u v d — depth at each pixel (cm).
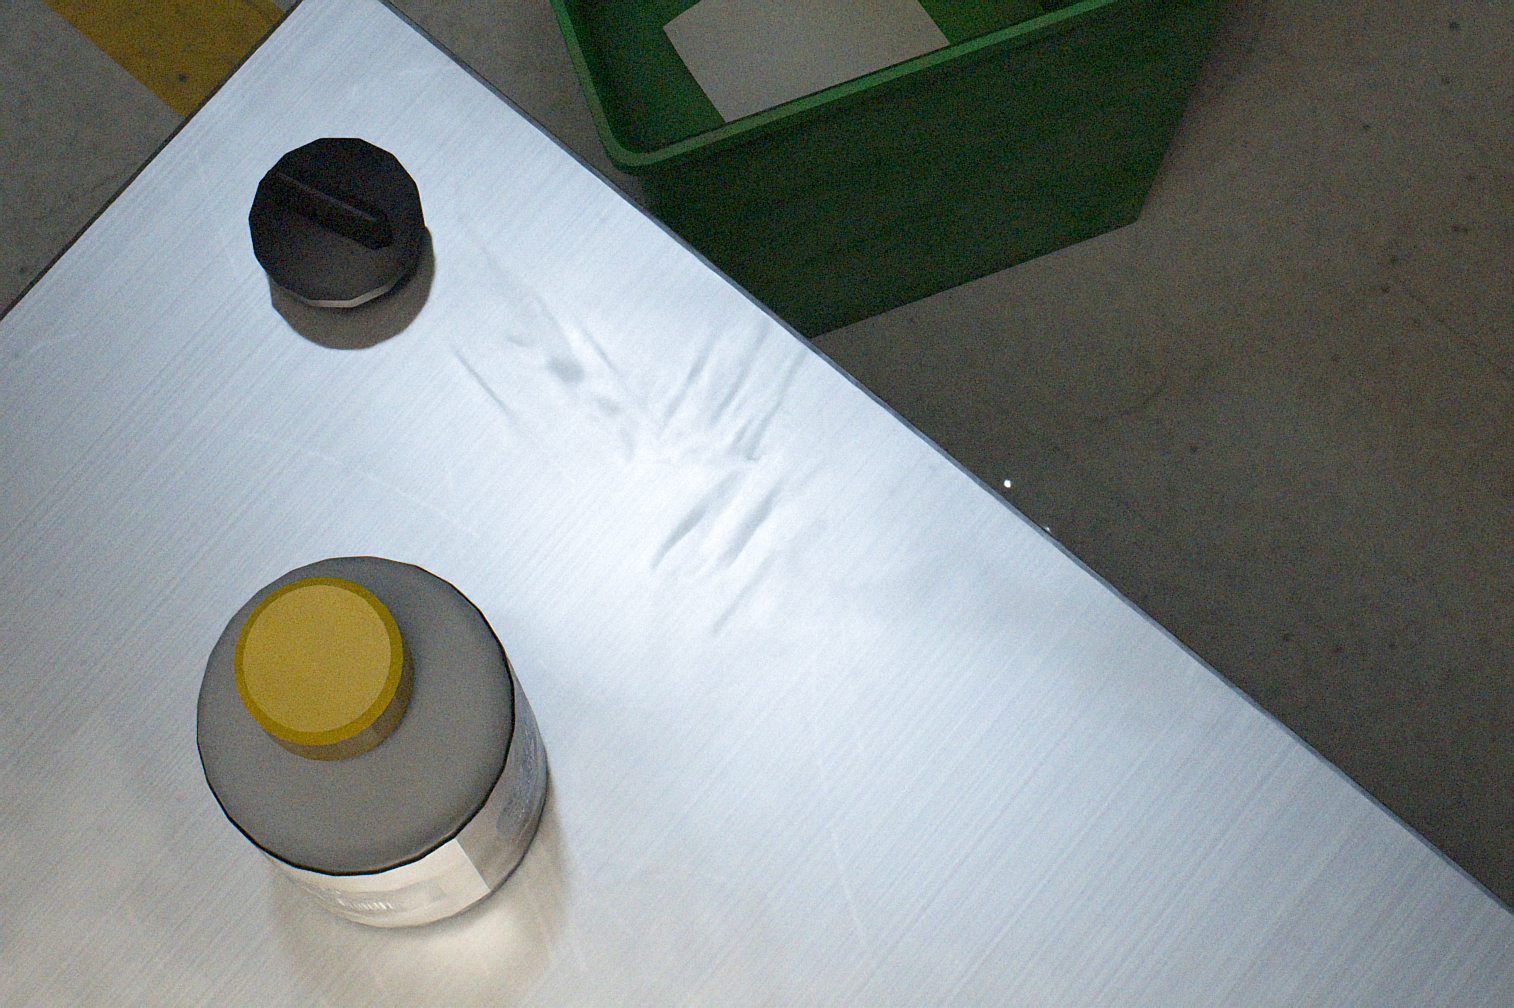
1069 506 175.0
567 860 80.4
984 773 81.1
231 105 86.3
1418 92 182.2
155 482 83.2
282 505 83.1
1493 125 181.6
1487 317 178.3
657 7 183.1
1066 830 80.7
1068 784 81.0
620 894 80.2
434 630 71.8
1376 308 178.4
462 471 83.3
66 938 79.8
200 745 72.3
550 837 80.6
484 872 77.0
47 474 83.3
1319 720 171.6
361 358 84.2
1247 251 179.3
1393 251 179.4
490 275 84.9
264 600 68.7
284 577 73.1
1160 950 79.8
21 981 79.5
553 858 80.4
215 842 80.5
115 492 83.2
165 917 79.9
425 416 83.8
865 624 82.2
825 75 181.9
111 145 181.0
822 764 81.1
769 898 80.1
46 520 82.9
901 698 81.6
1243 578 173.8
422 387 84.0
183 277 84.9
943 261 172.8
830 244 162.4
